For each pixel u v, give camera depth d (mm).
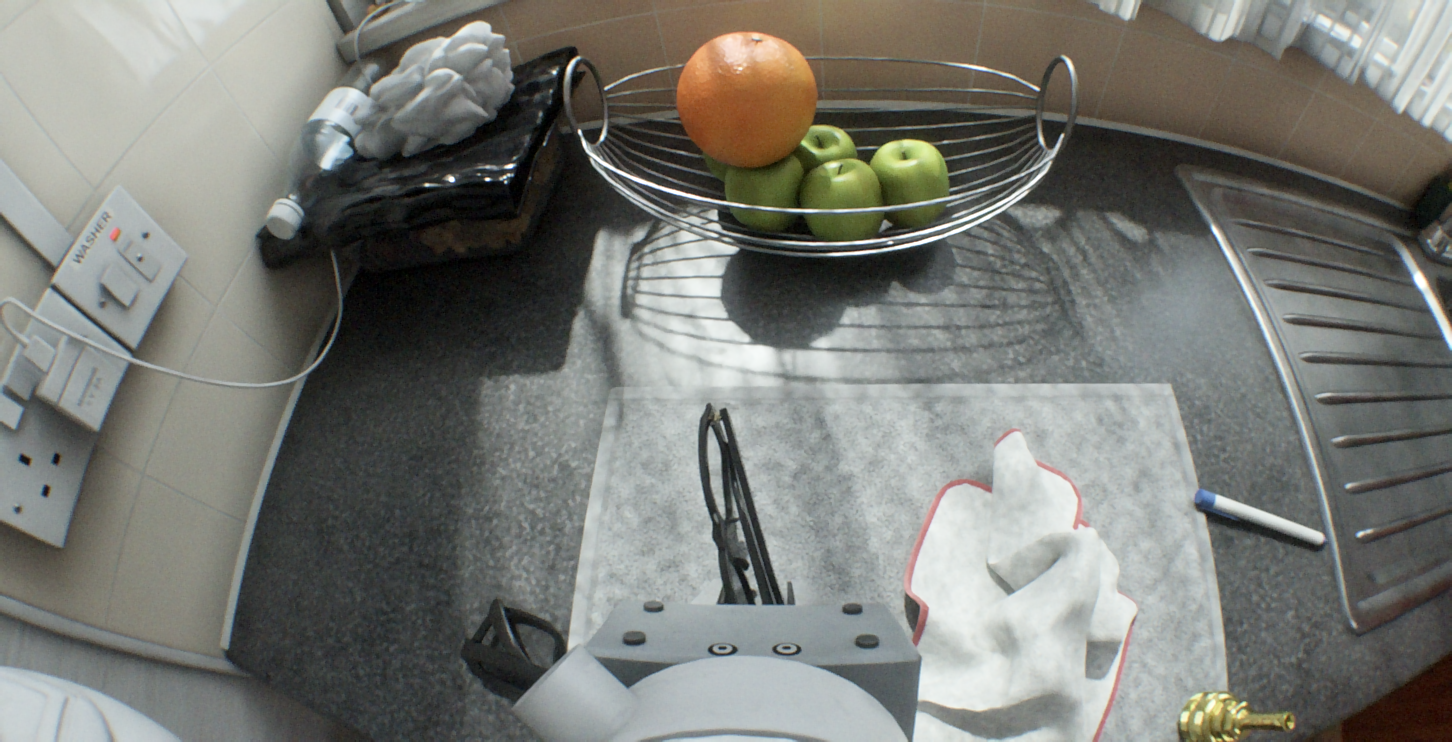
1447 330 273
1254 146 410
